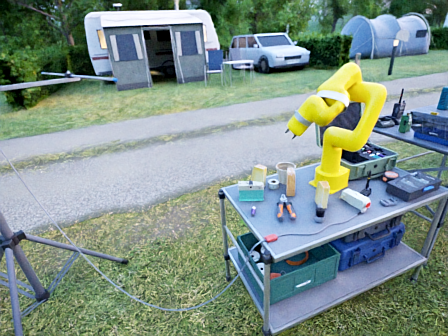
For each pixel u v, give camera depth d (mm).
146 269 1582
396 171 1285
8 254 1072
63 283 1530
